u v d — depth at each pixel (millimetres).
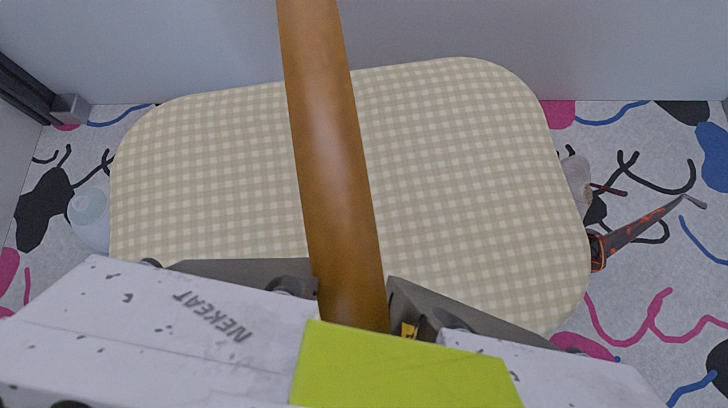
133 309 64
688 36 357
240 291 75
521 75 420
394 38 379
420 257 221
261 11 354
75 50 412
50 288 64
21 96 442
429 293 126
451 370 53
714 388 353
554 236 225
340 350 51
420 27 364
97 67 437
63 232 454
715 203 406
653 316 377
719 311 374
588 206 376
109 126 495
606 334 375
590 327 379
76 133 496
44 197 470
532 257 221
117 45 402
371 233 111
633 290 386
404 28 366
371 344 54
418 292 123
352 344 53
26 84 451
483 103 251
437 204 231
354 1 340
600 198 418
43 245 450
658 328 373
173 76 447
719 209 404
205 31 380
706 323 371
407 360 52
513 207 230
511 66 408
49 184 475
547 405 67
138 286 70
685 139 431
